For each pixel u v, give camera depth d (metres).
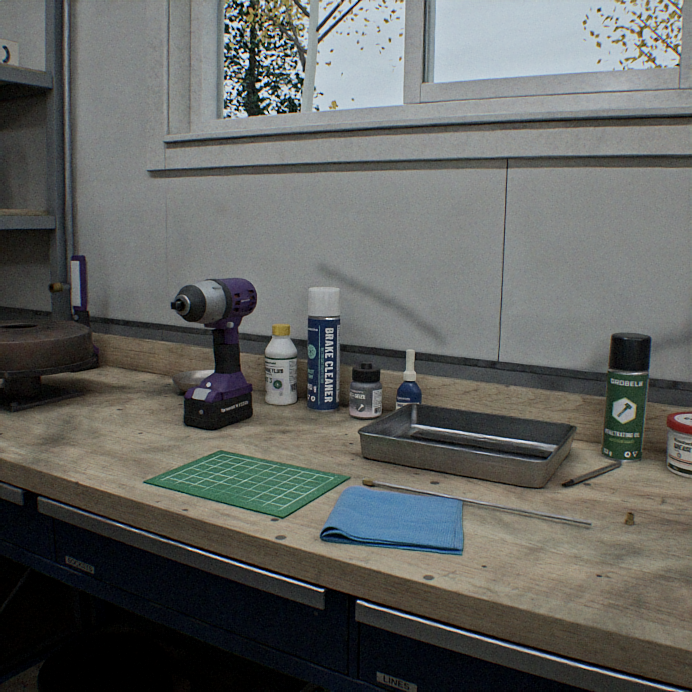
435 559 0.793
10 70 1.670
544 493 0.998
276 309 1.566
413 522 0.881
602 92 1.241
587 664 0.664
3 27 1.916
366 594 0.780
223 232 1.611
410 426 1.309
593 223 1.210
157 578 0.993
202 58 1.659
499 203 1.288
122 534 0.966
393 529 0.857
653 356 1.189
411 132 1.338
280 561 0.835
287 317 1.554
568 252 1.238
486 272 1.318
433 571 0.765
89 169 1.805
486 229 1.306
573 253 1.234
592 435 1.241
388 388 1.432
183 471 1.056
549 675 0.680
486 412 1.335
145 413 1.384
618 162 1.175
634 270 1.187
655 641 0.628
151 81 1.643
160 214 1.700
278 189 1.522
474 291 1.334
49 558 1.120
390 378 1.427
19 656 1.868
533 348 1.292
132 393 1.545
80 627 2.033
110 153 1.760
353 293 1.464
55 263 1.862
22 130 1.923
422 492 0.981
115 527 0.971
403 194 1.379
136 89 1.689
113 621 1.973
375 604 0.777
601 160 1.189
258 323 1.596
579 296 1.239
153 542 0.936
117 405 1.440
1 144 1.978
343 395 1.488
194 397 1.292
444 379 1.369
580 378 1.257
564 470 1.095
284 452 1.165
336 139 1.420
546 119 1.202
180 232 1.676
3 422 1.293
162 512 0.924
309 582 0.824
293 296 1.539
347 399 1.484
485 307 1.328
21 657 1.864
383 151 1.373
